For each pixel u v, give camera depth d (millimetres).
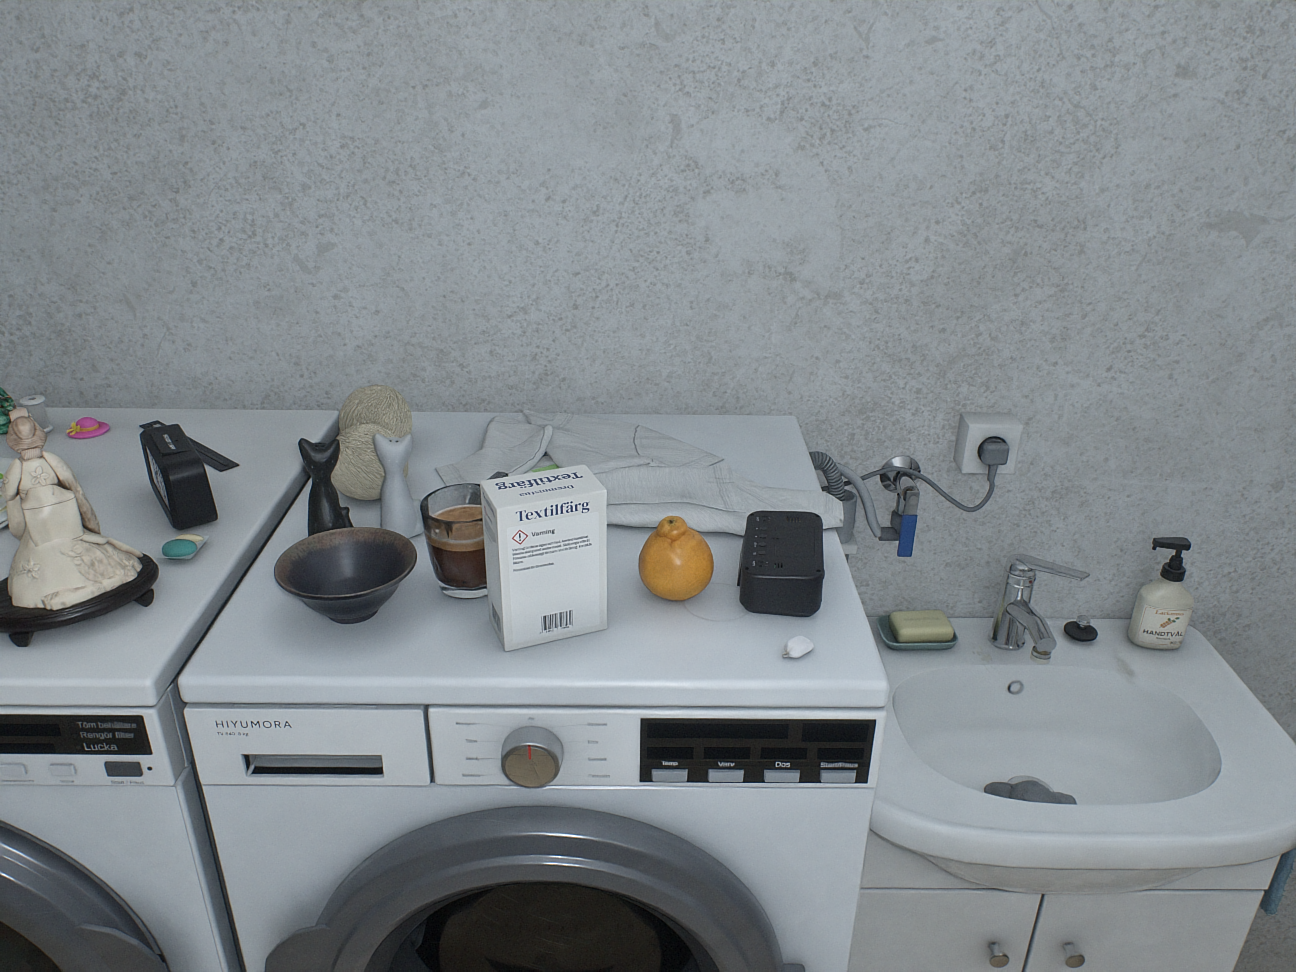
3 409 1280
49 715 851
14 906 902
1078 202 1297
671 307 1354
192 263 1323
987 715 1497
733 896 921
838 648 894
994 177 1283
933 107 1245
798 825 922
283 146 1259
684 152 1266
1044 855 1169
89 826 916
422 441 1276
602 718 862
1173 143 1266
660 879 900
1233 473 1471
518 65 1220
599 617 906
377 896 907
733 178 1281
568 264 1327
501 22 1199
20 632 872
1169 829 1186
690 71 1224
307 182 1278
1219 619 1584
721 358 1387
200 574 988
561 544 858
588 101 1239
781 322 1365
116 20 1194
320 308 1351
